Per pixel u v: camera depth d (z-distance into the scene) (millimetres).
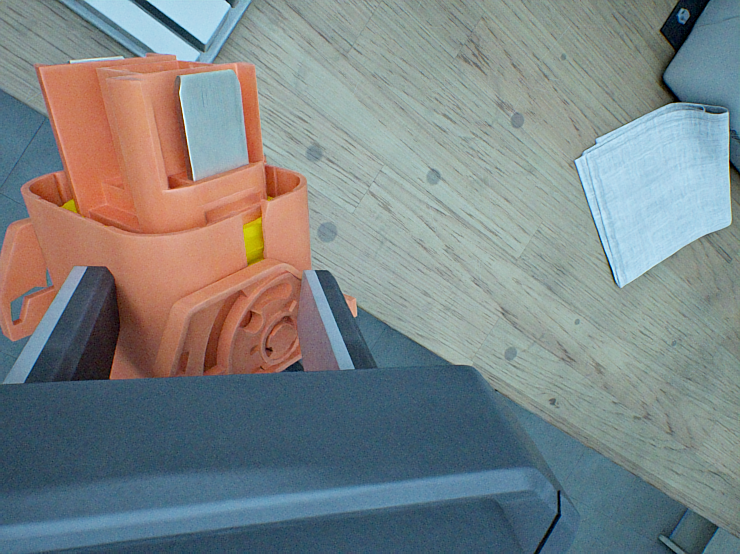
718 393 521
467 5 346
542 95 380
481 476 69
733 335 509
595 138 404
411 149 355
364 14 325
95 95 139
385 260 367
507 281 406
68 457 61
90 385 71
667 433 509
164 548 56
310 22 316
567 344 441
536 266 412
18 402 66
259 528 59
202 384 74
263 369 147
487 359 416
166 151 128
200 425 68
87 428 64
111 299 123
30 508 55
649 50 402
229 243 128
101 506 56
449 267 386
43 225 139
